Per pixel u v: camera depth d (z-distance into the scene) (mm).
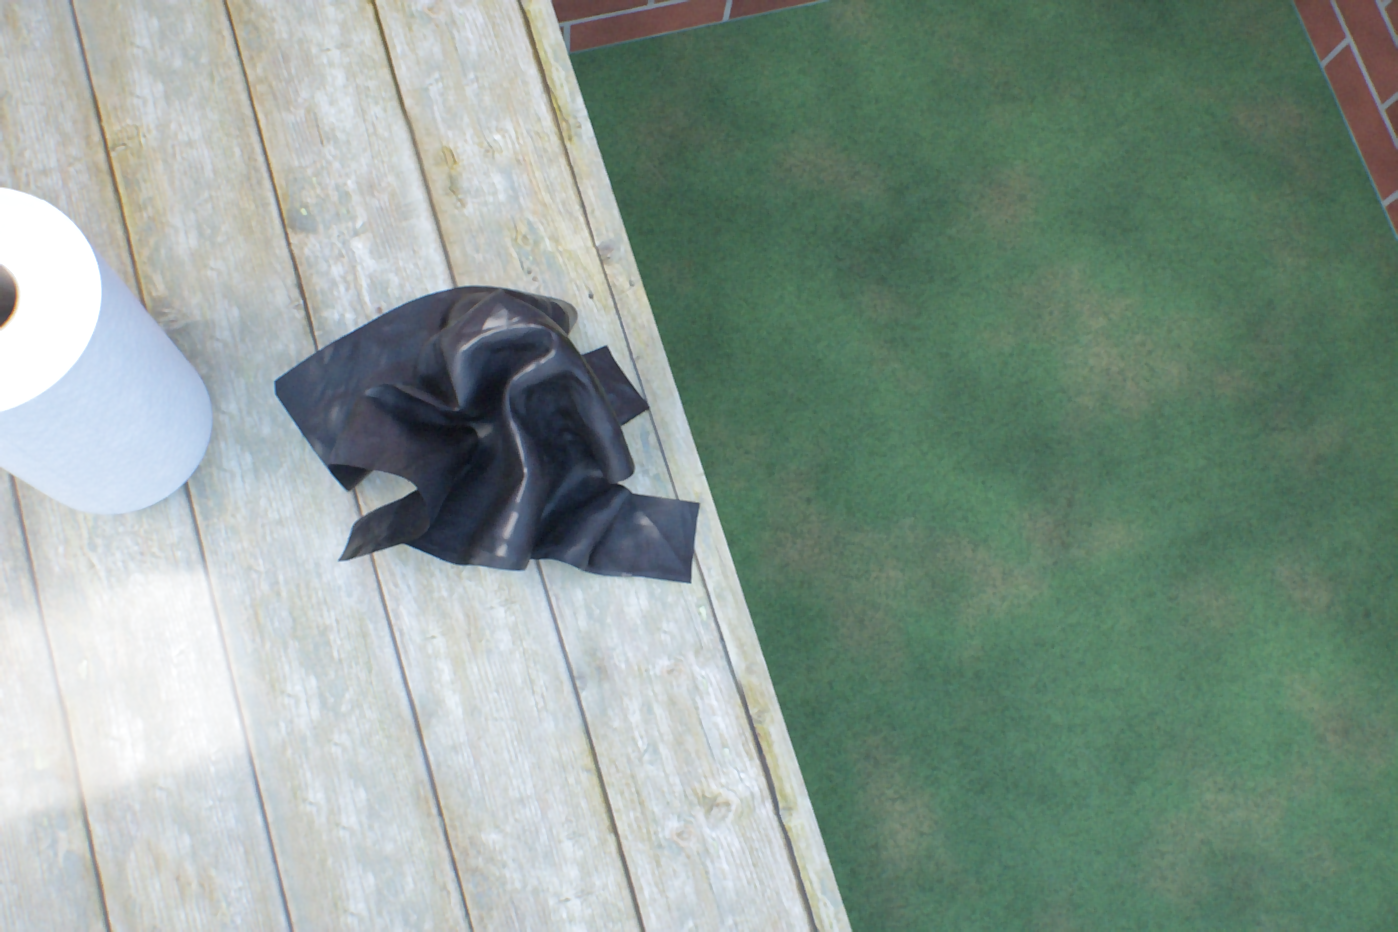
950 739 1629
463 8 1010
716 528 931
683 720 895
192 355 919
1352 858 1650
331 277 944
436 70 995
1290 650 1710
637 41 1823
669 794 881
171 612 874
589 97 1793
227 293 933
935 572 1681
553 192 981
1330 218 1880
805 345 1738
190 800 846
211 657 870
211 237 942
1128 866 1616
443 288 952
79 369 686
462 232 964
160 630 870
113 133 953
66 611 866
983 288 1789
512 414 832
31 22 967
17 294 733
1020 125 1859
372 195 964
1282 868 1637
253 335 927
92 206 937
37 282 686
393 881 848
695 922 863
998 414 1745
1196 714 1674
